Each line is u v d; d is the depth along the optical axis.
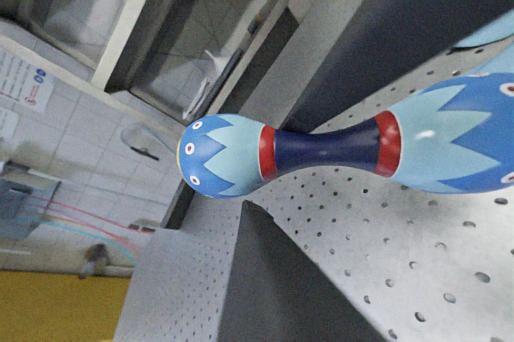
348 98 0.059
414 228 0.149
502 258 0.112
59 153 0.948
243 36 0.956
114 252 1.380
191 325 0.318
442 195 0.145
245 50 0.720
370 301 0.159
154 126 0.706
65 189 1.043
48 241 1.157
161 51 0.890
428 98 0.073
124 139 1.024
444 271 0.127
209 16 0.872
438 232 0.137
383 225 0.166
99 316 1.232
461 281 0.119
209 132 0.089
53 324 1.079
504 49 0.154
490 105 0.060
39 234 1.116
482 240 0.120
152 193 1.250
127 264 1.484
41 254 1.183
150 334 0.419
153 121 0.697
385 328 0.136
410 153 0.074
